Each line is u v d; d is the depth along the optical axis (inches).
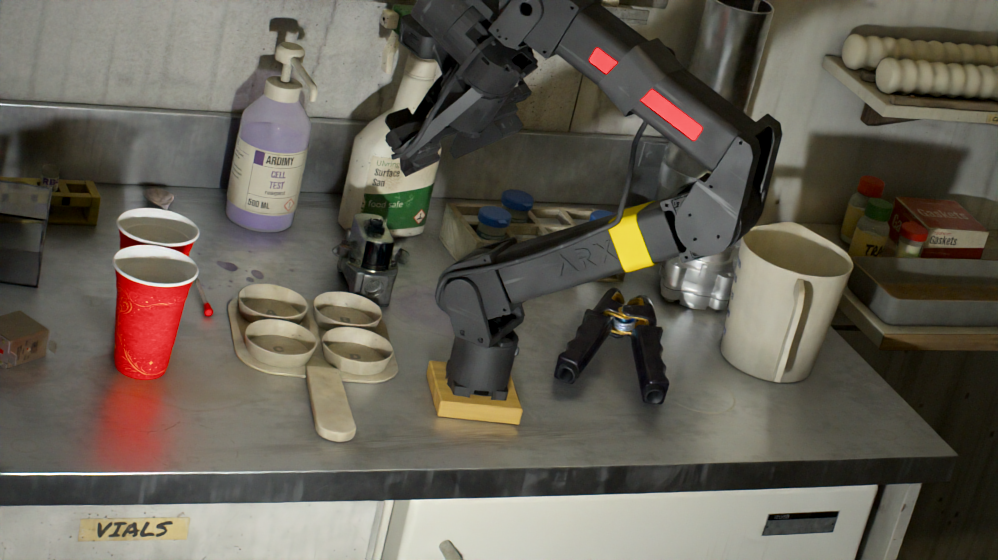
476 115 79.54
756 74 100.76
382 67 91.83
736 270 90.70
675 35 102.54
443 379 82.20
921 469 87.85
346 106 96.58
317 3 93.81
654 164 104.28
